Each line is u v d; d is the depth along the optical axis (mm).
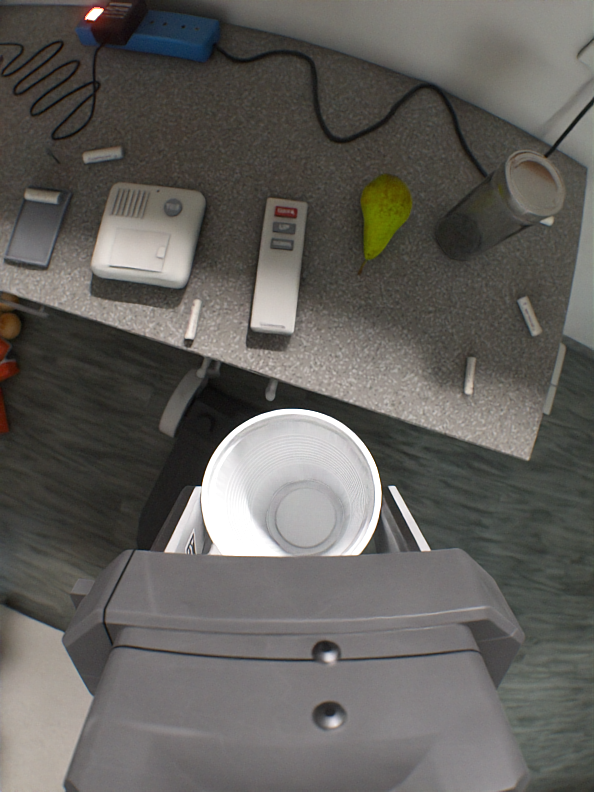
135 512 1225
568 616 1373
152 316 439
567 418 1340
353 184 454
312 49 445
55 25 412
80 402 1203
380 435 1282
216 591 88
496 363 473
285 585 91
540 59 342
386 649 75
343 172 452
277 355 452
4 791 511
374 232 420
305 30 424
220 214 442
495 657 86
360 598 87
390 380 463
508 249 472
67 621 1211
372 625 80
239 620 80
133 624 79
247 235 446
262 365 451
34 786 562
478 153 466
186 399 1037
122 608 81
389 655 74
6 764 580
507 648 85
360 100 452
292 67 444
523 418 478
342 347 457
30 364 1185
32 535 1197
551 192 301
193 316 433
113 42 378
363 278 457
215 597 87
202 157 439
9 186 418
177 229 408
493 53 364
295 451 205
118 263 402
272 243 422
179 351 1226
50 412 1195
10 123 414
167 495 1065
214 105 437
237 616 82
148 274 408
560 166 477
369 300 458
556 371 864
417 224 461
